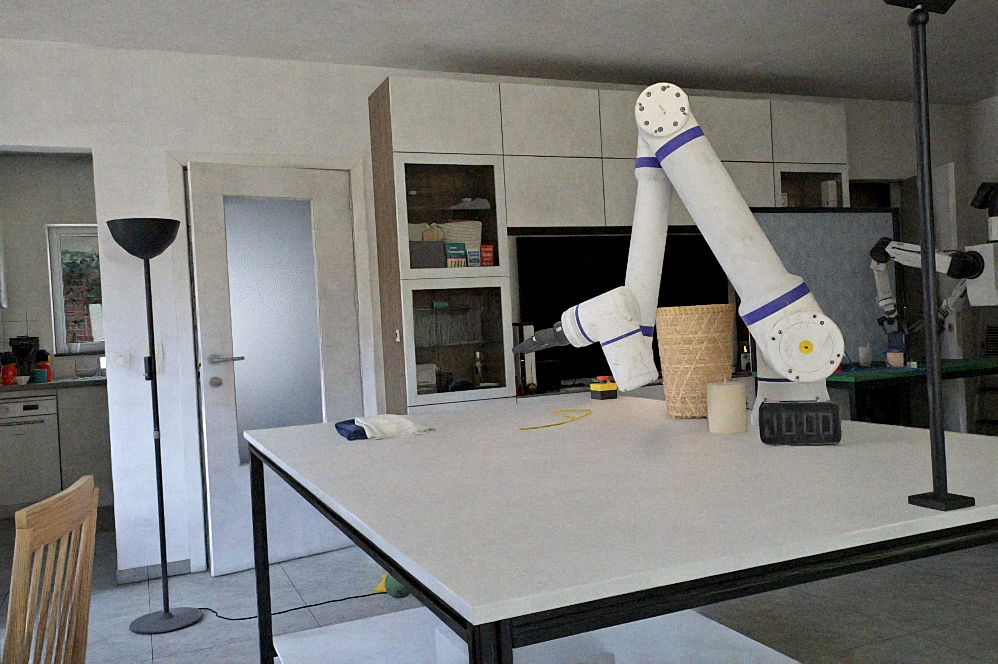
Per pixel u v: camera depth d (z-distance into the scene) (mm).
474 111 4435
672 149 1919
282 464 1961
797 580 1065
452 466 1749
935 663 2740
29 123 4000
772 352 1857
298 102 4491
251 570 4228
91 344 6681
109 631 3470
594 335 2007
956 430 5564
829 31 4513
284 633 3318
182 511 4242
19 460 5840
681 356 2286
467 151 4417
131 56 4176
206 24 3911
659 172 2061
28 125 3999
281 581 4010
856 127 6043
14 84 3979
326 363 4491
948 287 5562
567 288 4946
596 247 5027
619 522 1201
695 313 2255
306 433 2461
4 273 6225
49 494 5908
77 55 4083
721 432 2001
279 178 4366
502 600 895
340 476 1706
